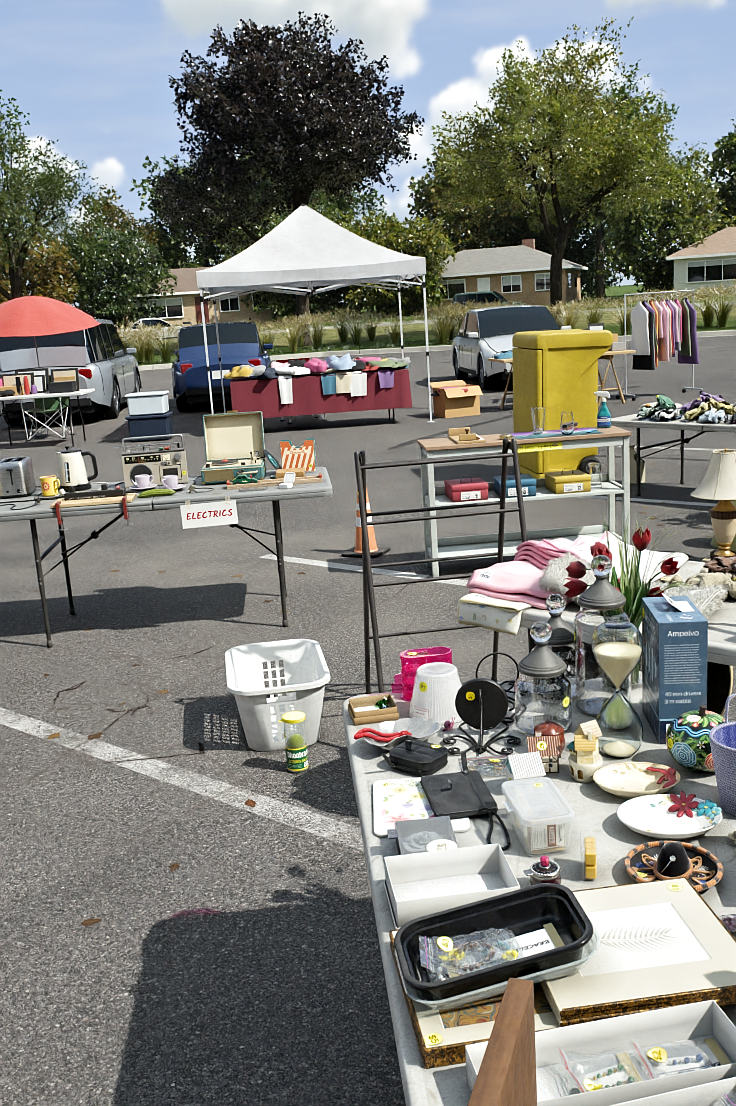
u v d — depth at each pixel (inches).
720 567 124.88
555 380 362.23
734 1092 44.21
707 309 1351.49
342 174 1599.75
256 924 112.69
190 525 210.05
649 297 1351.03
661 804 70.57
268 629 218.16
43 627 230.40
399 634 170.16
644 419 327.33
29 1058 94.23
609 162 1463.79
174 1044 94.82
